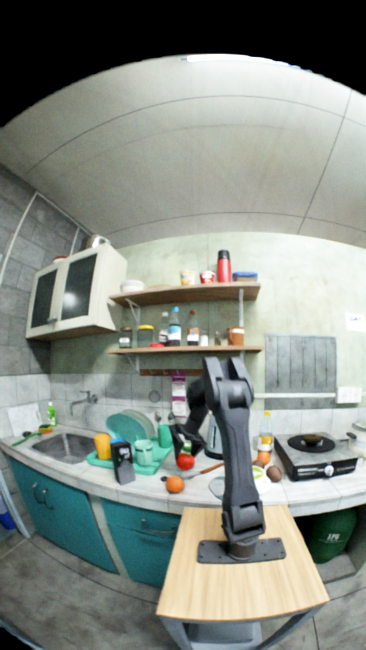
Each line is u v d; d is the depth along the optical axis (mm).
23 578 337
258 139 573
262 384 1065
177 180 1017
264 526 323
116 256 1000
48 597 315
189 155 761
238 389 400
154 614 461
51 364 1269
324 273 976
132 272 1140
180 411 1067
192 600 200
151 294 948
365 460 690
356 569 526
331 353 994
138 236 1765
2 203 417
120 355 1173
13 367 913
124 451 643
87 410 1218
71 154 482
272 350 1043
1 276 684
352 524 657
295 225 1502
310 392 1023
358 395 942
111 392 1182
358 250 918
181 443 633
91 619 304
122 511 622
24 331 989
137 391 1155
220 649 212
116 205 1206
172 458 900
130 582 668
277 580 233
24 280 898
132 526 621
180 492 620
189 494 610
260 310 1047
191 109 343
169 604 186
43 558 598
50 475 661
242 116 388
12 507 690
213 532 408
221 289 906
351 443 783
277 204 1244
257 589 219
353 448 758
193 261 1083
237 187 1096
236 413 385
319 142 451
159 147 656
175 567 287
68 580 522
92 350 1202
